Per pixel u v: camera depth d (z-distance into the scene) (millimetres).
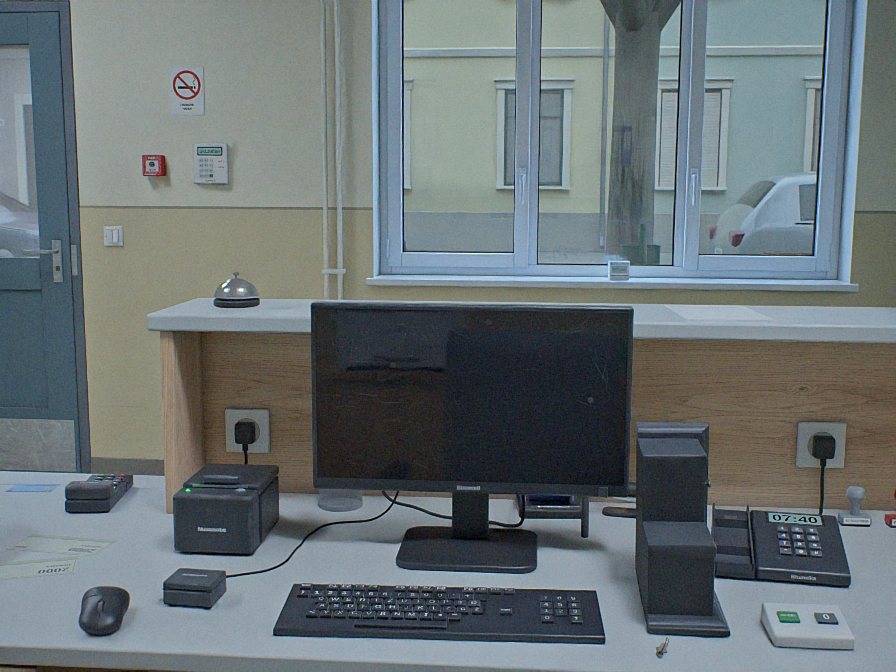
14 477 2050
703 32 4316
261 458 1953
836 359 1837
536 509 1811
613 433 1583
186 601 1416
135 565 1578
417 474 1619
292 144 4374
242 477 1688
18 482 2015
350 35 4289
